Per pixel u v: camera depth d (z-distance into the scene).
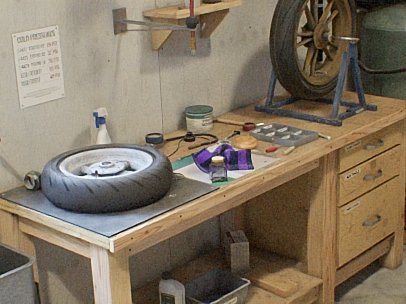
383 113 3.816
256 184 3.094
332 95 4.168
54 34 3.091
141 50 3.450
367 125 3.645
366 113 3.828
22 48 2.995
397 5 4.251
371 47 4.314
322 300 3.733
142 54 3.458
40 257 3.245
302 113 3.781
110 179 2.749
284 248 3.927
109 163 2.947
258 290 3.624
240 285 3.512
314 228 3.653
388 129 3.852
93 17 3.223
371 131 3.673
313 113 3.866
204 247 4.011
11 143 3.040
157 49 3.470
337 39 3.940
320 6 4.289
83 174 3.066
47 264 3.278
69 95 3.204
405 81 4.243
